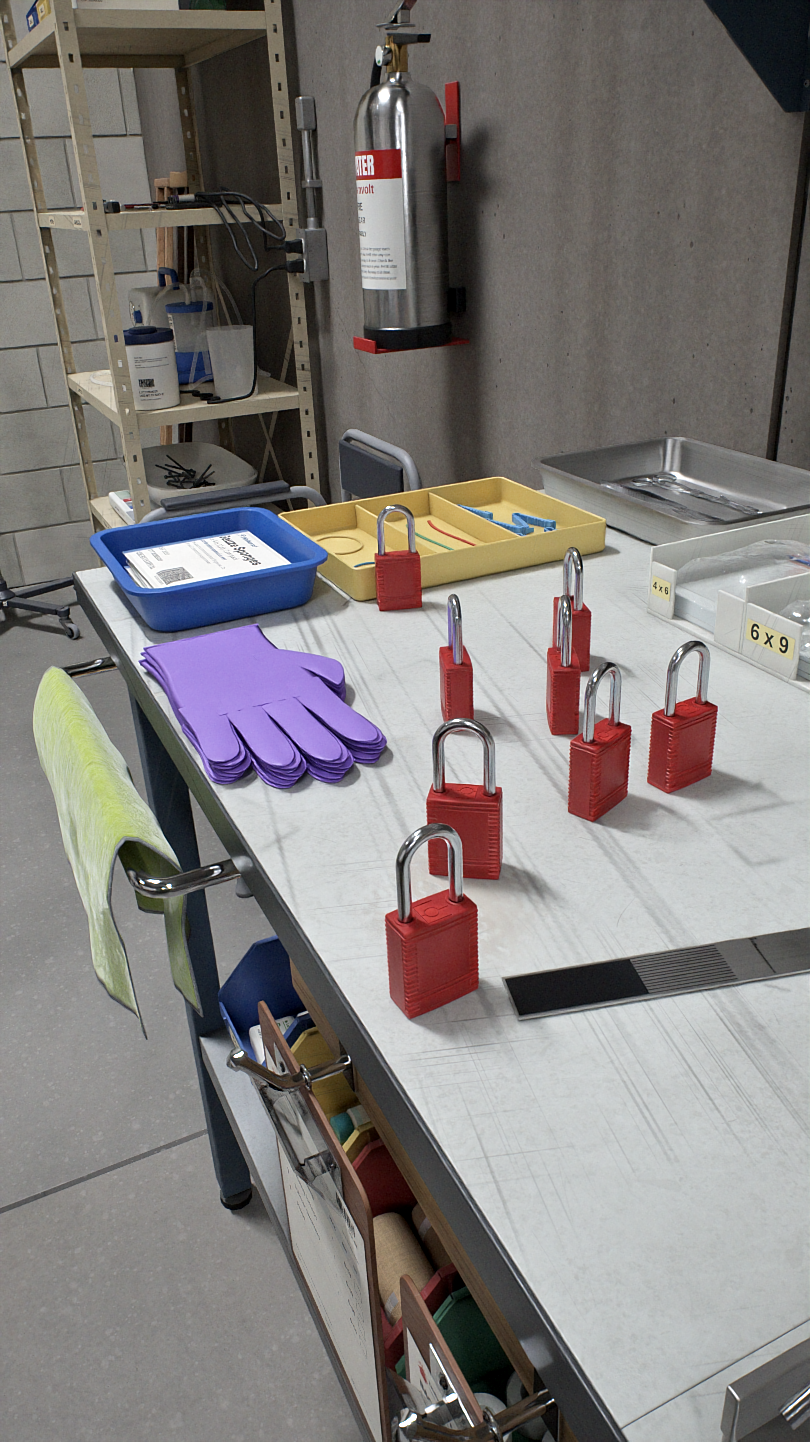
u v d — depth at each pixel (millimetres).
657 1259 363
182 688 754
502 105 1573
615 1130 413
